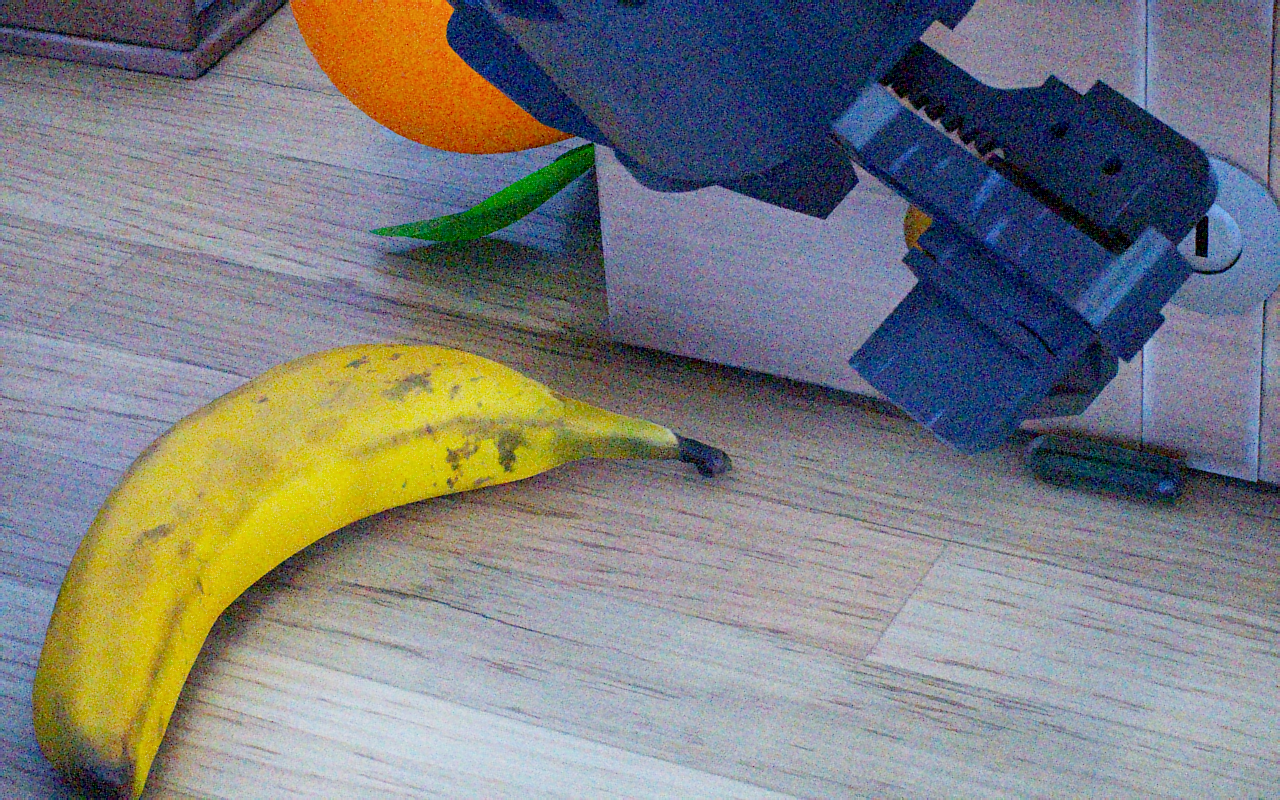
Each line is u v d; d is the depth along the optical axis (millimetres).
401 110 729
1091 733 608
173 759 621
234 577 644
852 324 694
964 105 518
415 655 644
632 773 608
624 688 630
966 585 650
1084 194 500
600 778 608
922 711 617
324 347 743
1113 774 598
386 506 677
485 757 615
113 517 637
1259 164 627
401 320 751
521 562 667
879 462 688
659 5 479
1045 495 674
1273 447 659
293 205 800
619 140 522
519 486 691
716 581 657
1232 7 612
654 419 708
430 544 675
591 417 681
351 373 672
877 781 601
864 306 690
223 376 736
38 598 669
